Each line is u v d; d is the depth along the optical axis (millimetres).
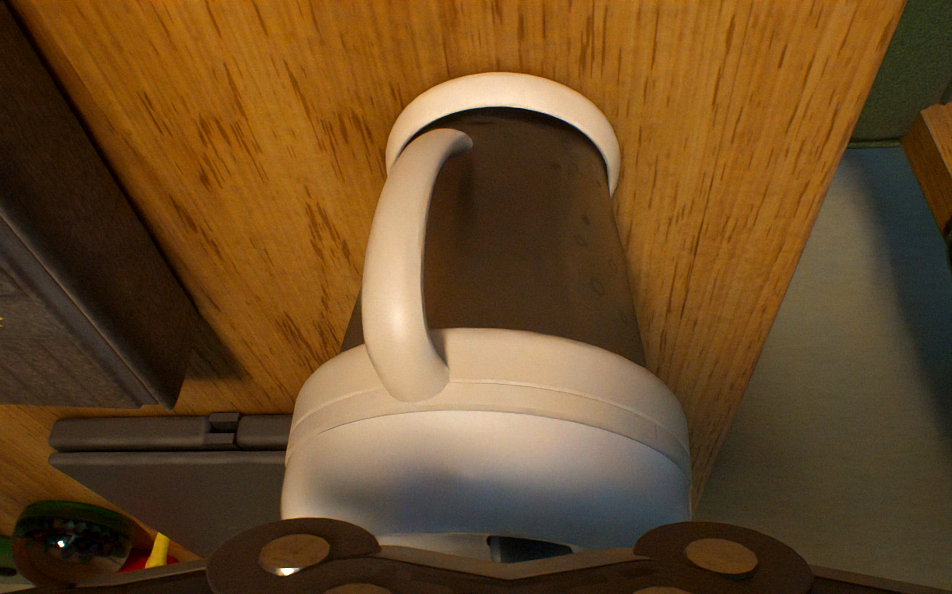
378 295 133
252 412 381
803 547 691
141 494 411
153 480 391
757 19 181
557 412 139
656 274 266
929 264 821
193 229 261
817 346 786
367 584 70
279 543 78
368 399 144
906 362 769
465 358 142
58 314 232
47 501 516
